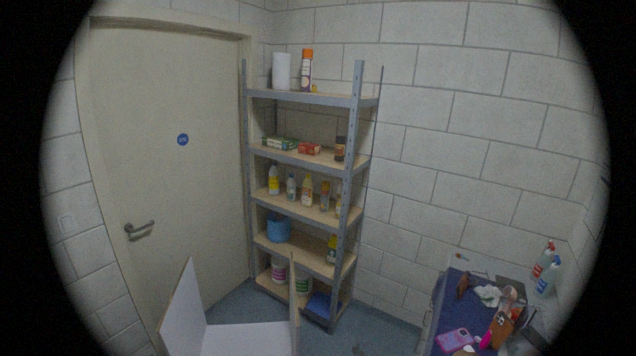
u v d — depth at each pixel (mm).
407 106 1402
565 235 1139
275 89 1567
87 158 938
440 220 1483
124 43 1034
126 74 1084
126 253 1167
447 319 976
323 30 1525
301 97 1353
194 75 1401
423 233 1562
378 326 1888
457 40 1180
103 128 1053
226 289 2058
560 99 1015
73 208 923
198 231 1685
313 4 1507
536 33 990
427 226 1536
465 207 1387
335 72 1565
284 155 1532
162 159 1355
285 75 1539
